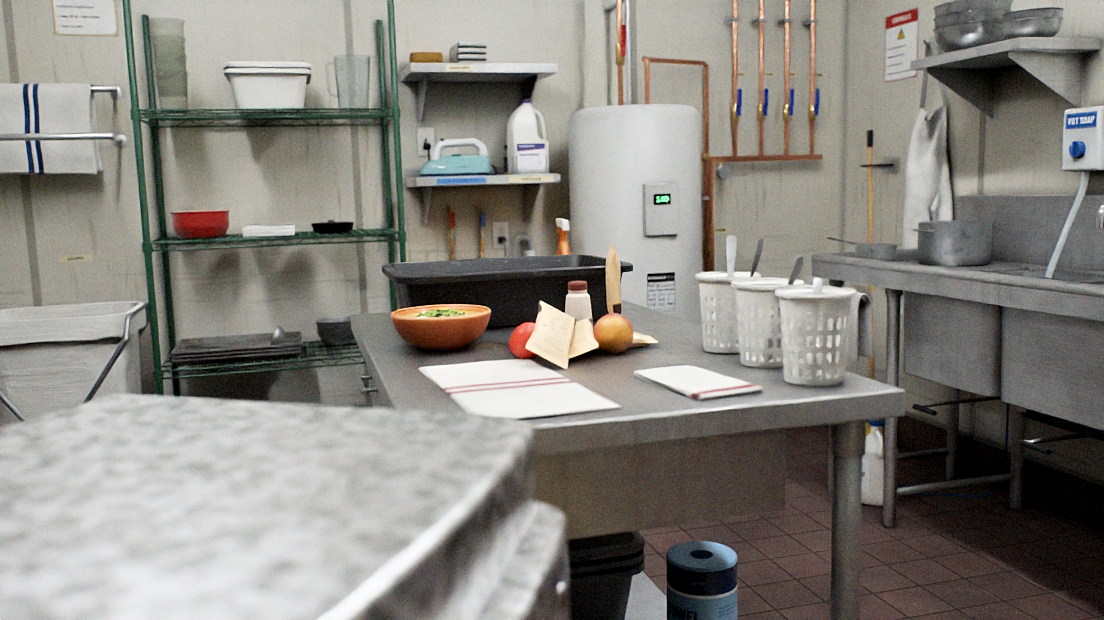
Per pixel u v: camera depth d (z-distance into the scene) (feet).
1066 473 10.368
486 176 11.665
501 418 2.956
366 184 12.239
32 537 2.026
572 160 11.917
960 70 10.865
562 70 12.774
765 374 4.620
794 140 13.875
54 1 10.980
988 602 8.392
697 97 13.366
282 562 1.849
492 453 2.568
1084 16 9.750
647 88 12.413
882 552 9.579
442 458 2.534
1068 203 9.898
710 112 13.450
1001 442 11.310
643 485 4.216
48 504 2.244
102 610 1.656
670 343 5.594
